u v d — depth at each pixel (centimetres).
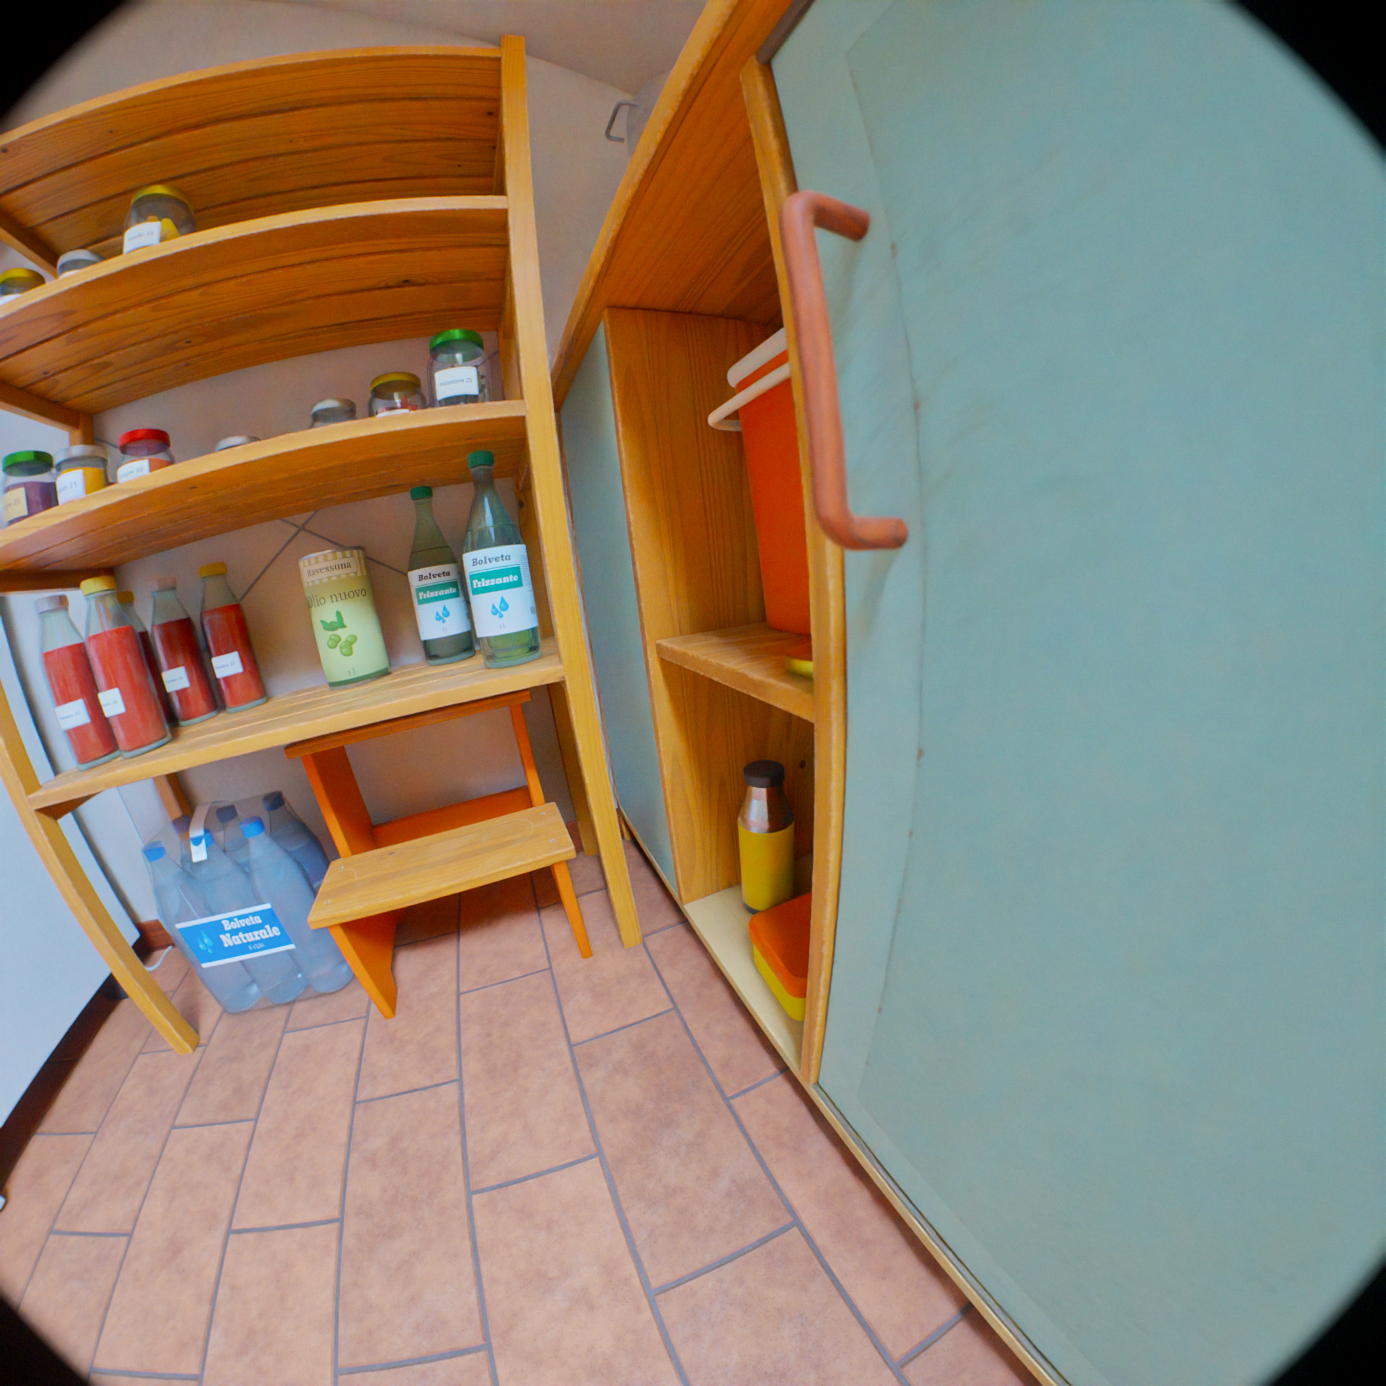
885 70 8.7
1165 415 7.5
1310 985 5.5
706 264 33.8
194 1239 19.5
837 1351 17.6
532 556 73.3
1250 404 5.6
